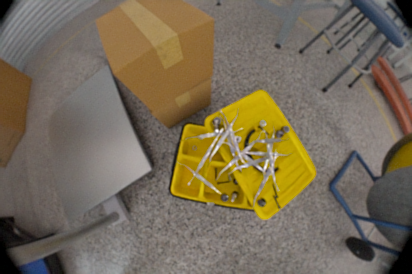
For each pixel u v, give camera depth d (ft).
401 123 1.335
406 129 1.211
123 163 1.317
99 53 2.310
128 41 0.659
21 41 2.099
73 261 1.197
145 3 0.800
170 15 0.707
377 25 0.538
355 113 1.657
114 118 1.469
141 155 1.332
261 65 1.957
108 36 0.702
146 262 1.274
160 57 0.710
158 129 1.746
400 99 1.672
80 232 0.720
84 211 1.175
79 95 1.624
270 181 1.028
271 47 2.068
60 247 0.484
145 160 1.316
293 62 1.963
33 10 1.679
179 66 0.872
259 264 1.212
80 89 1.656
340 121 1.639
